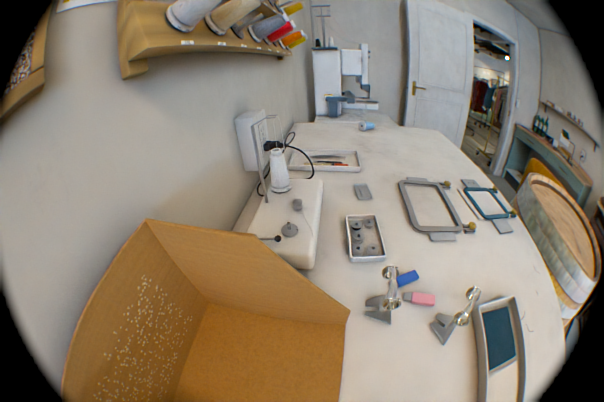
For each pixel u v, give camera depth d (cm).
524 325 10.8
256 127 38.0
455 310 19.3
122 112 12.7
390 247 31.0
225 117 33.3
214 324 21.7
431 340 17.1
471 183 42.5
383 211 38.3
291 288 16.4
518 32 63.9
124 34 8.5
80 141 8.5
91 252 9.8
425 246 29.9
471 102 417.0
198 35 15.7
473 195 38.5
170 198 21.4
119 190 13.7
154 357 11.9
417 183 44.0
